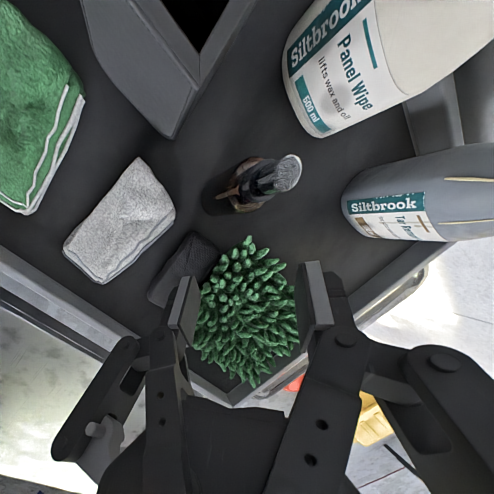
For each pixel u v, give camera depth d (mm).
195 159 216
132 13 108
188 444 62
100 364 376
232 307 275
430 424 58
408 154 238
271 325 293
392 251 296
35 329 327
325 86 169
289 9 174
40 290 235
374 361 60
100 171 212
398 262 300
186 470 54
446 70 127
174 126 173
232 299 266
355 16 130
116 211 216
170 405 65
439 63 124
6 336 327
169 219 228
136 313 296
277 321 300
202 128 205
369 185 219
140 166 199
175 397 66
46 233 233
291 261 285
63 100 173
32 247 239
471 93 212
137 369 105
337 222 266
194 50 113
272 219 255
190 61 115
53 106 173
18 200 201
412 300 517
